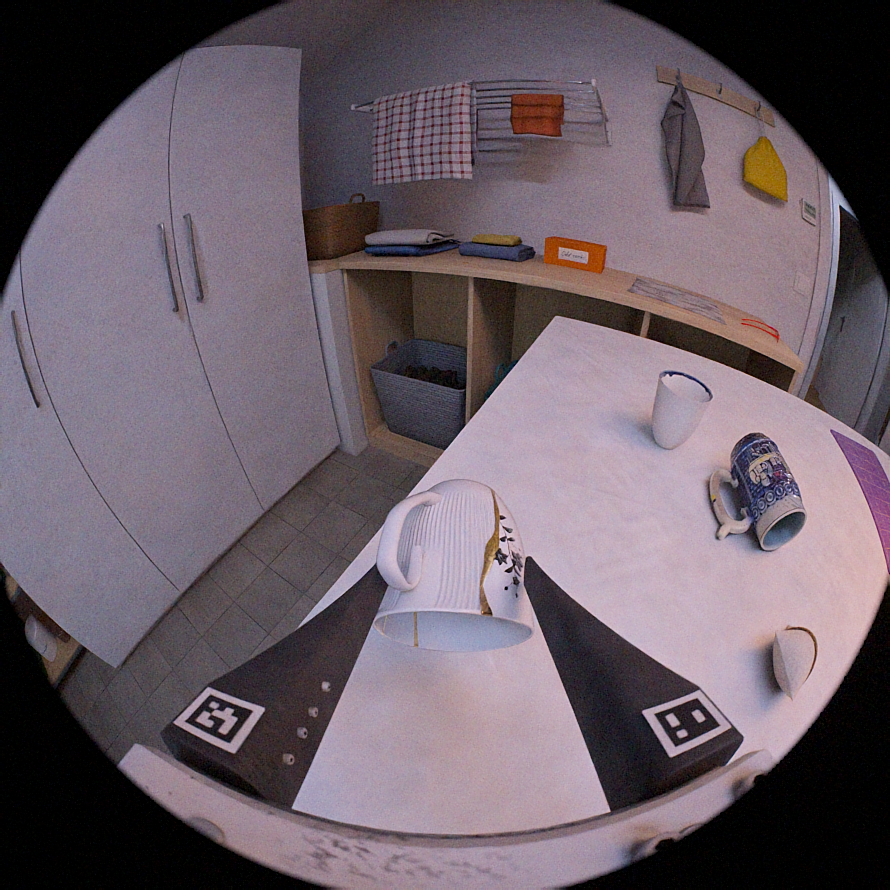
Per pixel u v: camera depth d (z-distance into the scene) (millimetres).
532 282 891
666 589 260
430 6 568
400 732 181
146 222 527
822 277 583
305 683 61
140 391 703
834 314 1869
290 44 635
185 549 946
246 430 1114
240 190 744
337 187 1430
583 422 466
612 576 279
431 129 757
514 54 699
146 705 575
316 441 1471
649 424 462
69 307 410
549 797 131
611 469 391
